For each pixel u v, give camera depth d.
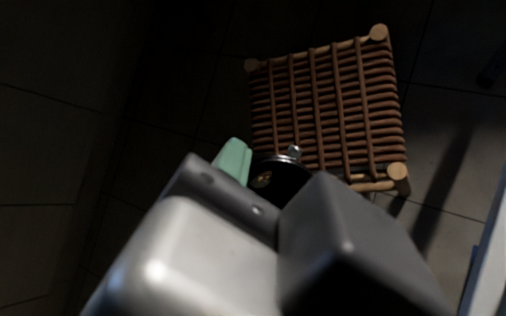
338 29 1.043
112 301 0.055
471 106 0.870
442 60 0.911
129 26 1.301
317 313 0.065
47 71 1.005
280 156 0.150
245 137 1.135
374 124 0.592
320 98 0.643
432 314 0.063
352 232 0.066
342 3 1.047
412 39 0.949
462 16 0.903
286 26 1.119
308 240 0.071
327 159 0.626
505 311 0.218
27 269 1.124
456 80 0.891
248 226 0.086
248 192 0.101
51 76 1.020
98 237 1.362
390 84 0.591
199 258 0.065
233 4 1.218
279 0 1.141
